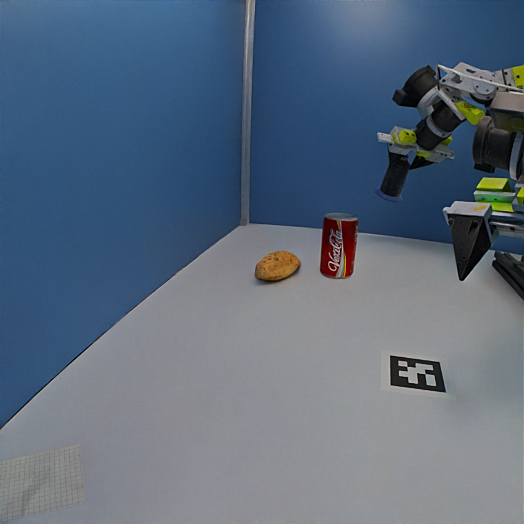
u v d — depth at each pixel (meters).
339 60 0.839
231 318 0.549
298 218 1.066
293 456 0.321
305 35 0.819
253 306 0.588
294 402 0.388
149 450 0.314
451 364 0.461
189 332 0.507
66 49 0.306
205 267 0.740
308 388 0.410
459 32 0.743
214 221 0.868
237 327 0.526
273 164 1.003
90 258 0.442
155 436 0.330
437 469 0.307
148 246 0.586
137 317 0.539
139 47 0.434
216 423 0.353
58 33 0.286
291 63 0.861
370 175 0.973
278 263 0.661
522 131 0.283
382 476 0.302
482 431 0.350
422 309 0.607
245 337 0.502
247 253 0.830
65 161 0.360
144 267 0.584
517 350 0.497
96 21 0.333
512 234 0.333
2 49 0.229
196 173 0.723
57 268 0.382
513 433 0.345
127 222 0.514
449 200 0.963
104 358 0.438
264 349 0.478
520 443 0.331
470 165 0.906
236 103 0.873
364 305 0.609
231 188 0.951
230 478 0.295
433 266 0.817
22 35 0.243
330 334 0.519
